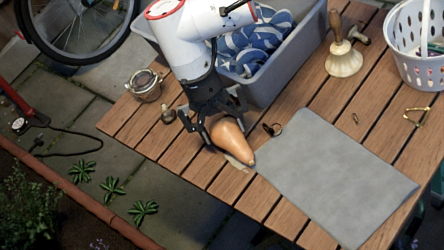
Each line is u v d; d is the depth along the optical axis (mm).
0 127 2626
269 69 1158
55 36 2892
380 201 1018
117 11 2864
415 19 1148
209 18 973
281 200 1088
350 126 1136
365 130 1119
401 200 999
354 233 999
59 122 2514
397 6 1118
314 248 1010
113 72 2596
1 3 2604
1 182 2291
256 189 1121
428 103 1109
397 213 998
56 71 2738
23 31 2323
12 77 2789
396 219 992
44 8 2816
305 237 1028
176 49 1008
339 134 1131
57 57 2458
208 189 1158
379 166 1058
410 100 1126
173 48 1008
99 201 2177
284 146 1157
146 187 2143
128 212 2073
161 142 1275
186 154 1231
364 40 1237
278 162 1139
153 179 2154
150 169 2188
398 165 1052
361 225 1004
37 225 1880
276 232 1055
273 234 1462
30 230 1839
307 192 1078
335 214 1033
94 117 2462
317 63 1262
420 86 1115
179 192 2079
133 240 1869
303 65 1272
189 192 2065
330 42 1286
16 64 2780
